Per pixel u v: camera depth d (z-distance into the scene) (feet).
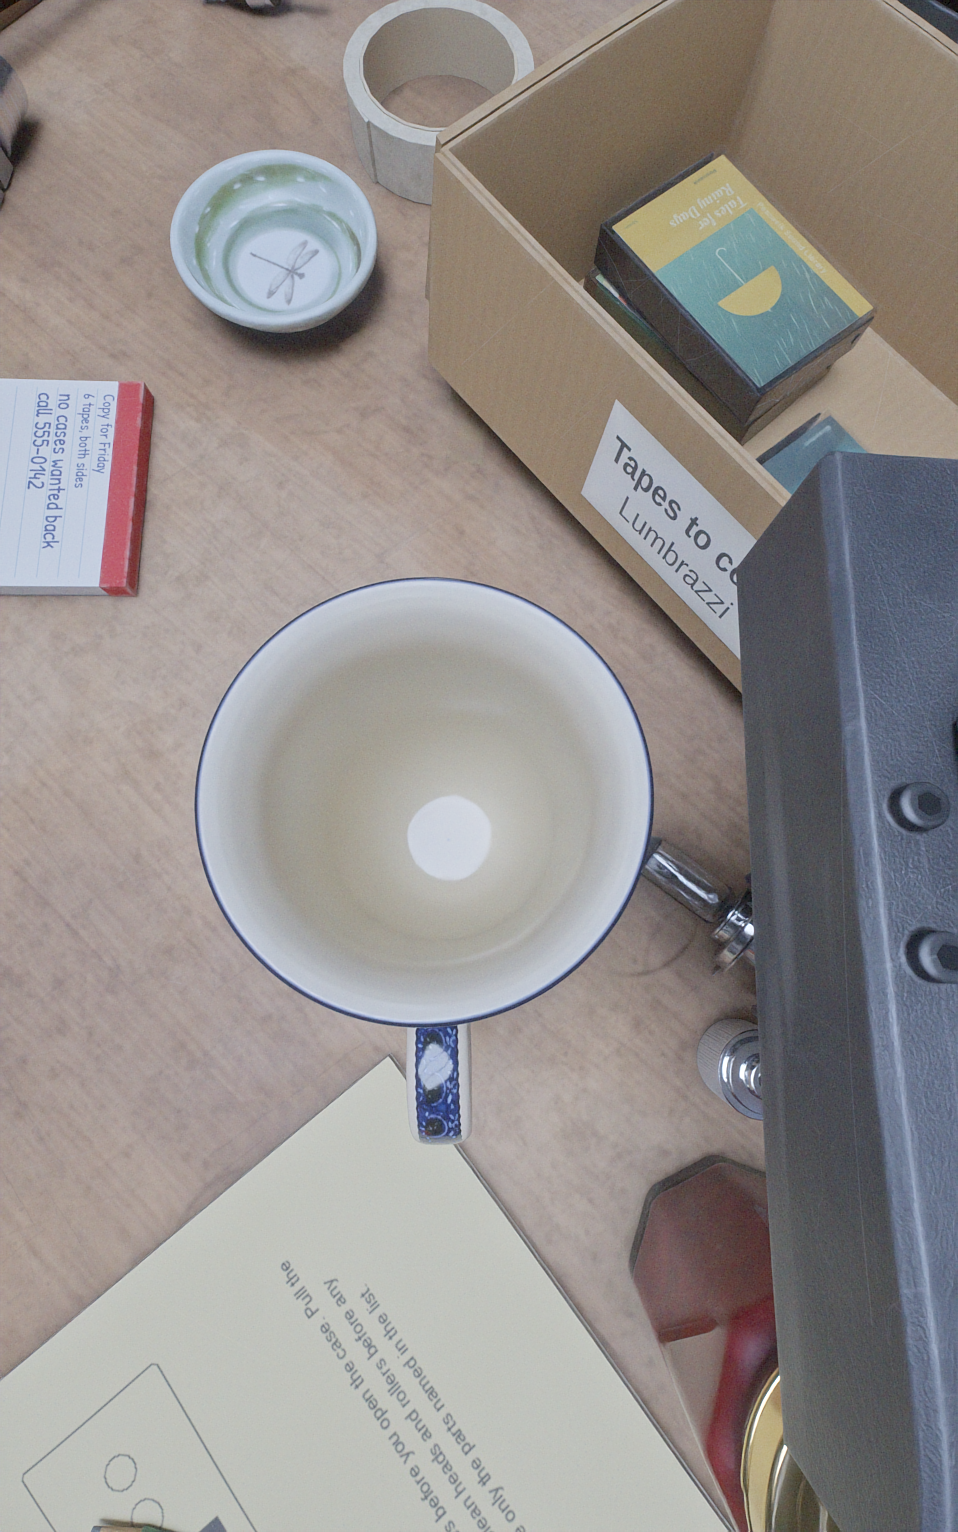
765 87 0.874
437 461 0.917
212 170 0.916
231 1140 0.736
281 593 0.873
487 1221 0.704
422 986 0.418
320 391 0.938
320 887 0.534
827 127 0.847
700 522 0.677
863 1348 0.191
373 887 0.702
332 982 0.403
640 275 0.851
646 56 0.746
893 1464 0.176
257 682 0.440
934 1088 0.187
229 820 0.429
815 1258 0.216
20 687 0.842
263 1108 0.743
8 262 0.972
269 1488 0.655
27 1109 0.740
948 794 0.211
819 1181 0.216
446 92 1.049
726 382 0.837
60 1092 0.744
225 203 0.939
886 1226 0.184
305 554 0.885
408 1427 0.666
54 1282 0.706
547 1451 0.664
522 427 0.813
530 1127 0.742
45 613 0.863
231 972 0.773
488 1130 0.741
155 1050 0.754
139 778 0.819
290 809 0.517
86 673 0.847
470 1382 0.674
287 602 0.871
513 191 0.763
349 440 0.922
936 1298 0.173
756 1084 0.668
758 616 0.293
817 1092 0.220
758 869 0.276
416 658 0.512
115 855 0.799
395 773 0.744
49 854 0.799
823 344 0.837
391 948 0.505
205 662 0.852
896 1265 0.179
